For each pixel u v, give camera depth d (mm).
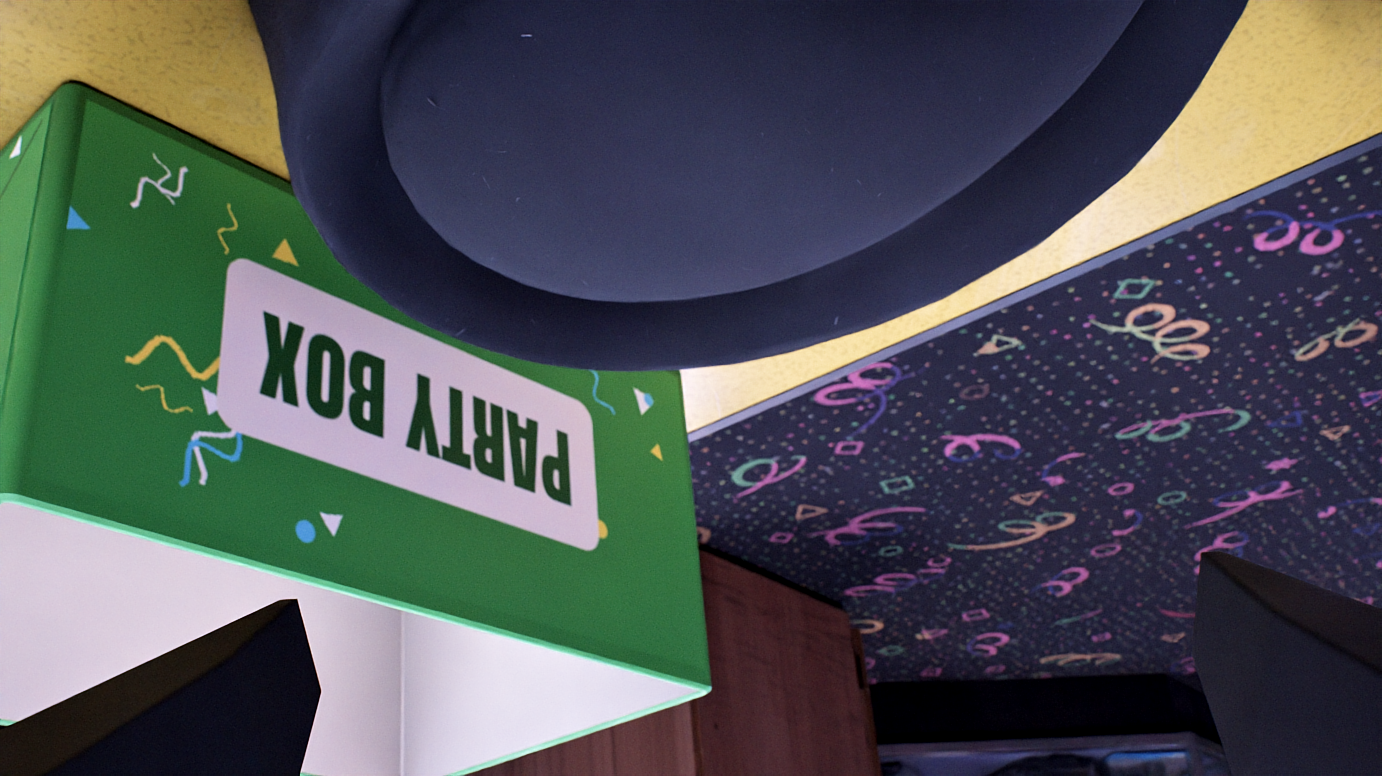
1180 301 1831
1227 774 3300
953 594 2729
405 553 323
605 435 391
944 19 227
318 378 324
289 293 328
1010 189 290
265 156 335
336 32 226
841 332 319
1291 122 341
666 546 391
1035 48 237
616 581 371
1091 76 273
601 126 237
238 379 308
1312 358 1980
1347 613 93
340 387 328
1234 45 317
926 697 3194
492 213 261
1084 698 3211
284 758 116
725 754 2259
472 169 253
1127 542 2542
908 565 2586
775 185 246
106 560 419
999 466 2239
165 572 432
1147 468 2272
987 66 236
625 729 2301
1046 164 284
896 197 256
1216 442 2201
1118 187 361
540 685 431
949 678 3198
